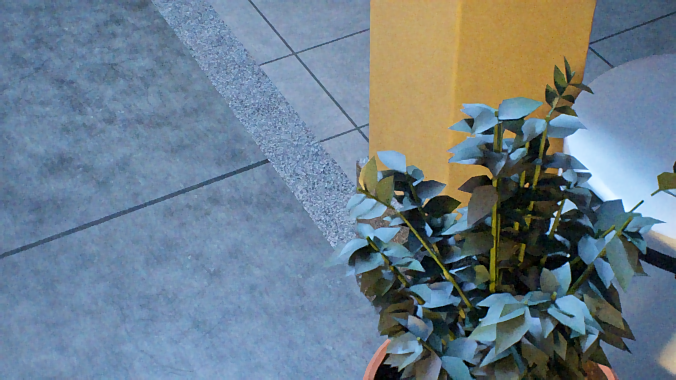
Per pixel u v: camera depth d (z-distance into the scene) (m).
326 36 2.646
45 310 2.042
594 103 1.352
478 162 0.814
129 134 2.395
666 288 1.248
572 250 0.872
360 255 0.817
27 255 2.141
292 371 1.936
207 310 2.038
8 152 2.355
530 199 0.843
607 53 2.586
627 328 0.804
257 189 2.268
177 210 2.226
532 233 0.859
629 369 1.356
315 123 2.417
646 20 2.677
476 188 0.827
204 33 2.658
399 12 1.588
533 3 1.496
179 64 2.572
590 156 1.285
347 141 2.373
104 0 2.759
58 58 2.590
